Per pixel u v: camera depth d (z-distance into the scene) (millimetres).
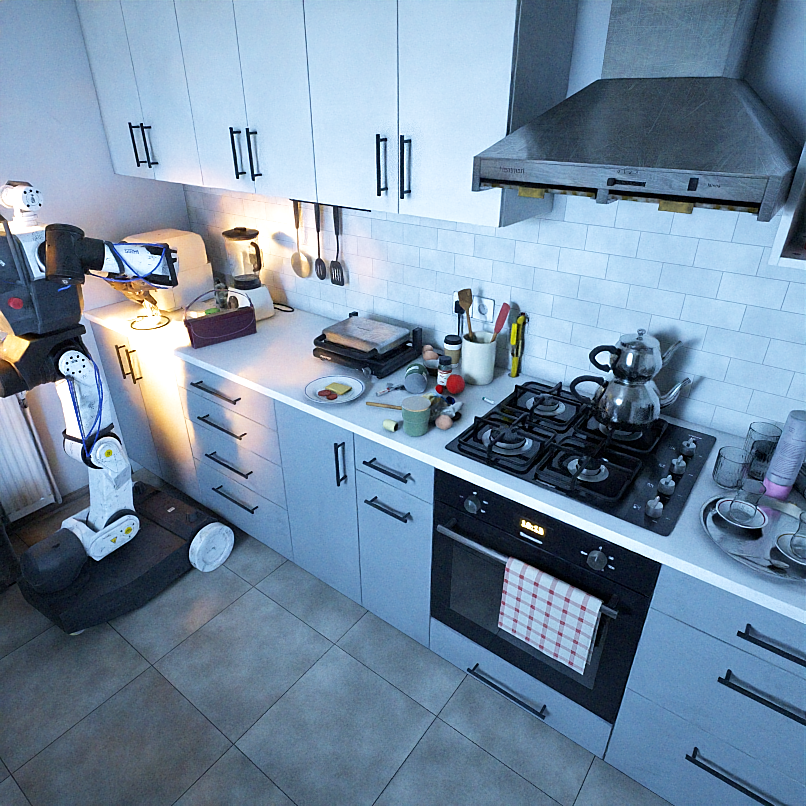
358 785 1618
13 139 2134
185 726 1769
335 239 2248
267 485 2140
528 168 1183
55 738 1736
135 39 2027
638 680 1390
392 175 1582
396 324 2224
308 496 1992
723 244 1438
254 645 2031
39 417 2503
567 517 1308
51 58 2156
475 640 1726
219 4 1726
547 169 1159
